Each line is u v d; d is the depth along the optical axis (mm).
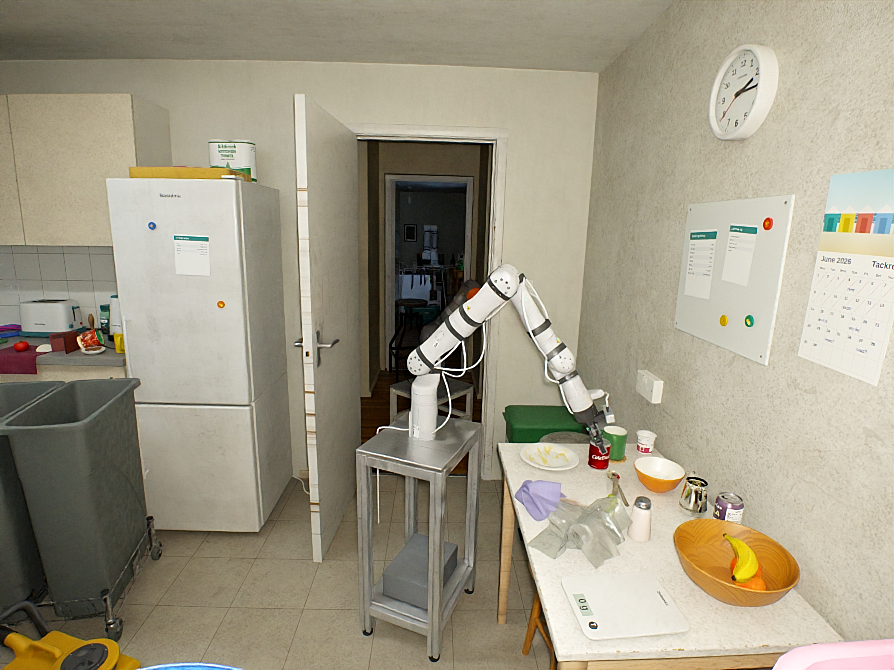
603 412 1525
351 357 2551
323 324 2055
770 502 1142
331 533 2283
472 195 4868
